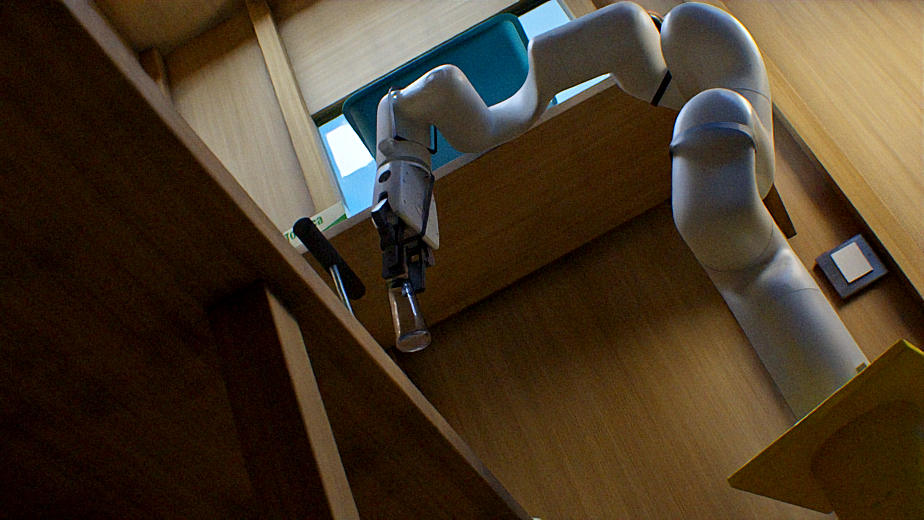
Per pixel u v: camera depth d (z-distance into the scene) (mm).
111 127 619
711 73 1364
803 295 1171
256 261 732
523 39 1858
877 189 1770
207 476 885
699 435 1656
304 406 682
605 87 1634
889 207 1744
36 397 755
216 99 2506
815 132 1824
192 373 790
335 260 1465
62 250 670
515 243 1813
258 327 722
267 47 2476
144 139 633
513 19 1821
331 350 822
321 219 1913
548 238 1831
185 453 854
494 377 1845
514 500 1130
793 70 1963
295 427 668
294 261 759
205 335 766
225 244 712
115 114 614
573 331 1837
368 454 935
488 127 1607
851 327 1656
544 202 1766
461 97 1549
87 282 696
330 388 854
